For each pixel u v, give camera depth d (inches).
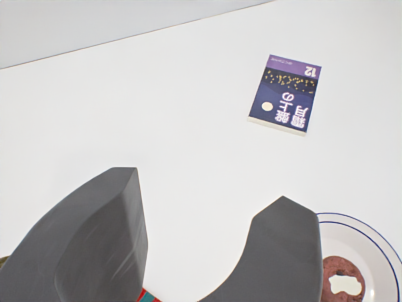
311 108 23.15
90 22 25.93
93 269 4.54
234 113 23.86
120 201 4.86
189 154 22.21
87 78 26.03
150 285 18.04
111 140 22.97
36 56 26.96
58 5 23.88
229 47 27.35
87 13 25.18
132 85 25.52
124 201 4.99
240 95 24.70
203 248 18.98
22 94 25.37
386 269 16.82
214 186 20.96
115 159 22.18
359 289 15.65
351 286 15.68
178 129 23.28
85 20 25.64
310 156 21.87
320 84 25.02
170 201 20.52
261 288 3.28
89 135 23.24
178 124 23.50
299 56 26.59
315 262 3.71
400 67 25.67
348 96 24.35
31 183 21.44
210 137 22.86
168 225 19.74
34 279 3.36
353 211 19.85
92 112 24.28
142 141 22.85
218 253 18.81
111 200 4.63
